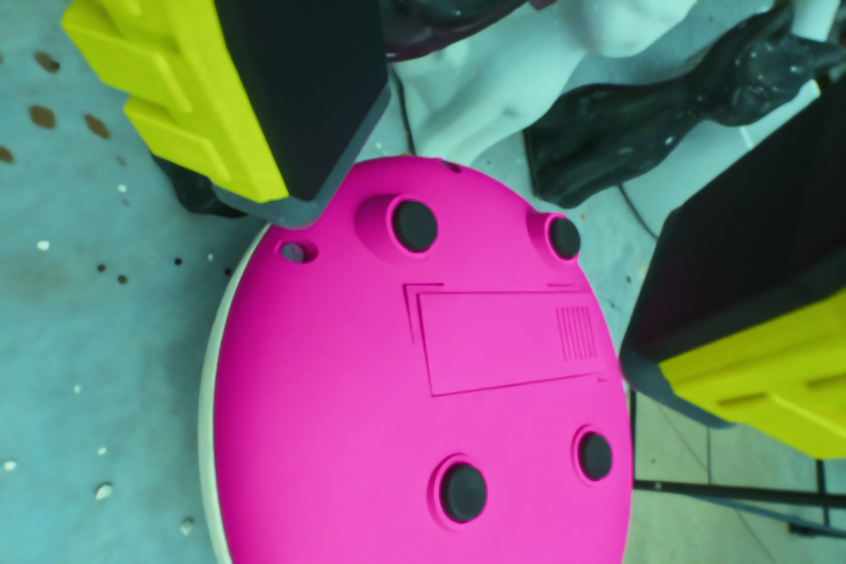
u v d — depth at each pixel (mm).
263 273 118
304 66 50
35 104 153
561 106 250
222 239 177
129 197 163
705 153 269
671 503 1774
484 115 204
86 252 154
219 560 117
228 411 110
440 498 111
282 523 104
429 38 105
